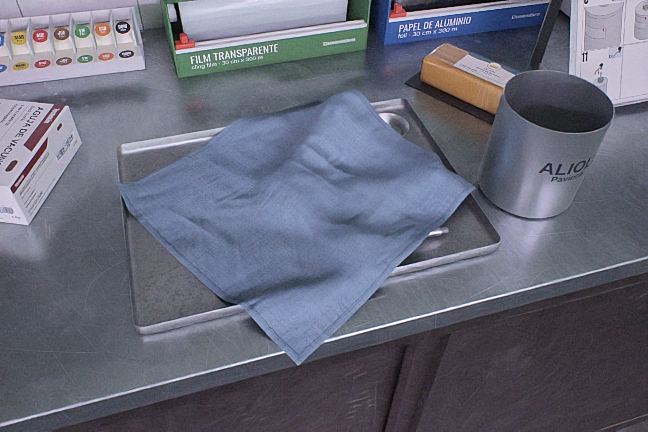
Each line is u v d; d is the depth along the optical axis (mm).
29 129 775
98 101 938
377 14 1086
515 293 703
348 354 694
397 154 826
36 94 947
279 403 802
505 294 699
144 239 738
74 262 712
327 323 658
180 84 978
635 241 763
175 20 991
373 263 691
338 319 663
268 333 646
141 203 778
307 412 852
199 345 638
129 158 843
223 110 932
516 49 1087
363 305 681
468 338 769
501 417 1058
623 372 1086
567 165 711
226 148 861
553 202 761
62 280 693
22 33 946
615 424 1361
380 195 769
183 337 645
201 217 764
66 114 811
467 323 731
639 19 928
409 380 810
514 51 1081
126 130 890
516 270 724
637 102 960
